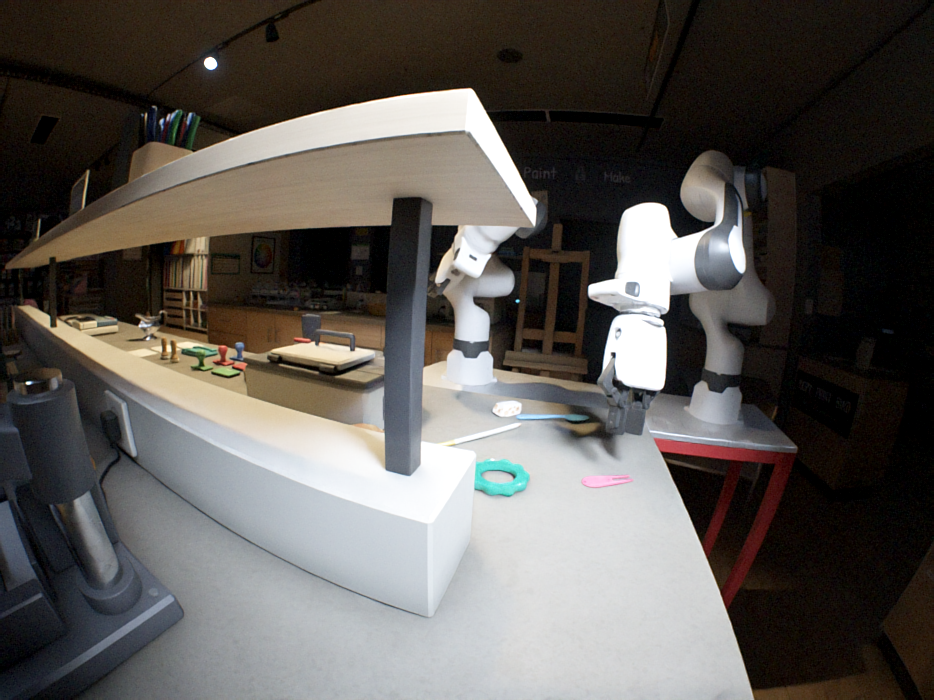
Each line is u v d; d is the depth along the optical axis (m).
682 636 0.209
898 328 3.008
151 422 0.318
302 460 0.283
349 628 0.218
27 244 2.630
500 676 0.188
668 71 2.063
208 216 0.306
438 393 0.877
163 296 6.124
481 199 0.251
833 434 1.643
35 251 0.387
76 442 0.128
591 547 0.347
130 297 2.654
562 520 0.400
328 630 0.211
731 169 0.617
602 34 1.865
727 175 0.601
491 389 1.107
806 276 2.160
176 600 0.168
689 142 3.327
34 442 0.095
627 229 0.522
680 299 4.250
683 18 1.486
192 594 0.198
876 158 1.181
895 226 2.966
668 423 0.865
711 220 0.624
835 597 0.800
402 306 0.265
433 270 5.011
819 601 0.823
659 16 1.220
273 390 0.599
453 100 0.131
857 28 0.815
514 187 0.235
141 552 0.214
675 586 0.273
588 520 0.399
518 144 4.219
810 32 1.099
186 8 1.196
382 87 2.832
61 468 0.110
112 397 0.339
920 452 1.756
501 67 2.473
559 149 4.246
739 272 0.456
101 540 0.133
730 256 0.448
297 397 0.584
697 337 3.286
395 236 0.260
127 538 0.222
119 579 0.137
